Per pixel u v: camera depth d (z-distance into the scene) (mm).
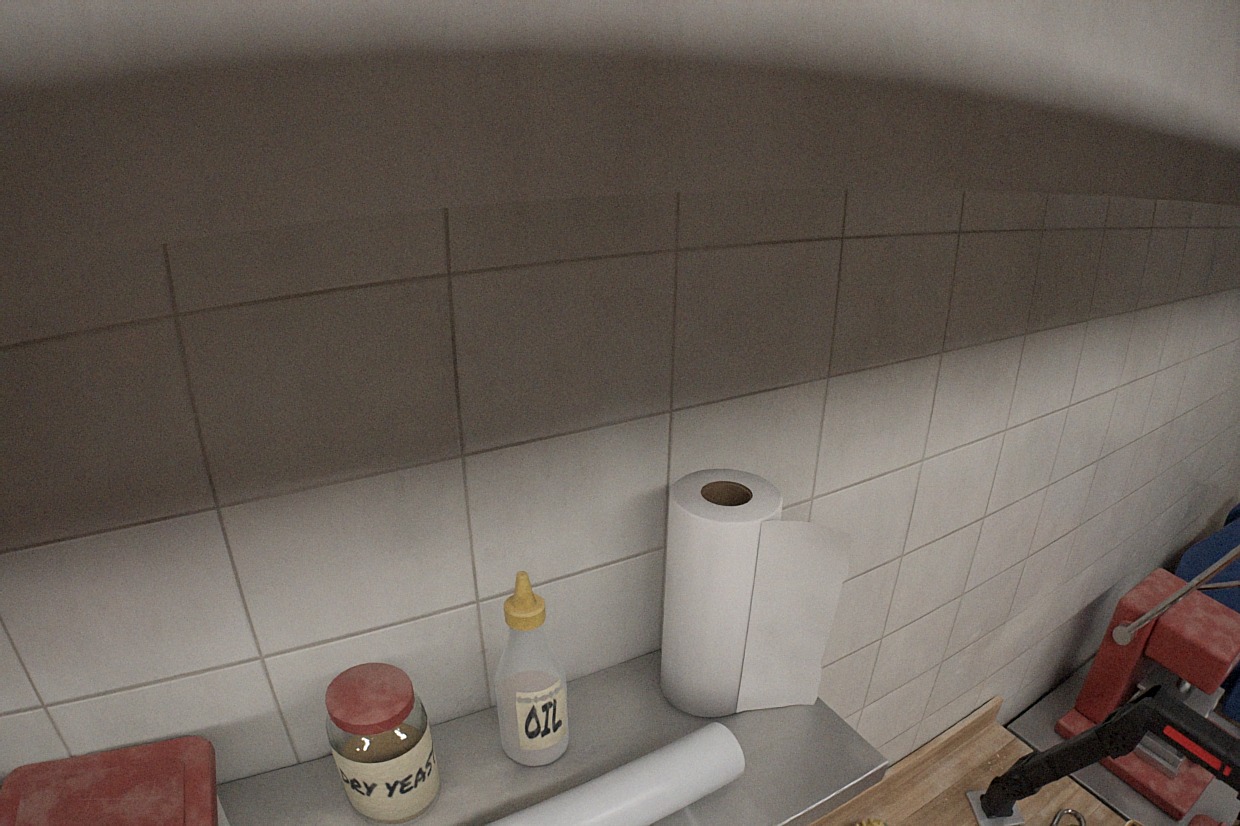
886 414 845
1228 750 786
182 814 408
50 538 448
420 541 605
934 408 892
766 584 634
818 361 756
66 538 454
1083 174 900
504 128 515
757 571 625
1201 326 1344
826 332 747
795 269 697
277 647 572
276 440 515
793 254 689
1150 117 956
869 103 669
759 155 630
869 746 647
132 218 412
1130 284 1081
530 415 614
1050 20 762
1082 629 1571
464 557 632
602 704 709
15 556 437
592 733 672
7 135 352
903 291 785
